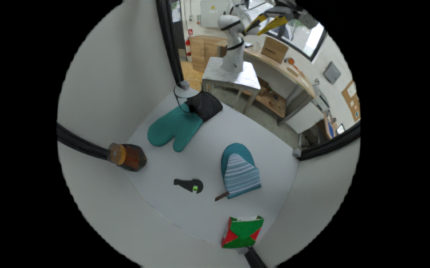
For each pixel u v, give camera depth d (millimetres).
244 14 197
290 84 1146
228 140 376
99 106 164
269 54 739
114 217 70
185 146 359
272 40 556
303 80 659
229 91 1678
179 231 193
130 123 343
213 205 268
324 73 427
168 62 346
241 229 180
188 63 2182
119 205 124
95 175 117
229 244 146
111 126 247
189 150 358
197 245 147
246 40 1035
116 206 110
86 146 121
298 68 813
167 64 349
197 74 1916
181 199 275
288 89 1249
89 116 132
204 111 387
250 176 278
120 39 99
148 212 200
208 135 385
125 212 120
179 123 367
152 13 100
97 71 98
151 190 280
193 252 105
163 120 373
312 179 175
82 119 102
